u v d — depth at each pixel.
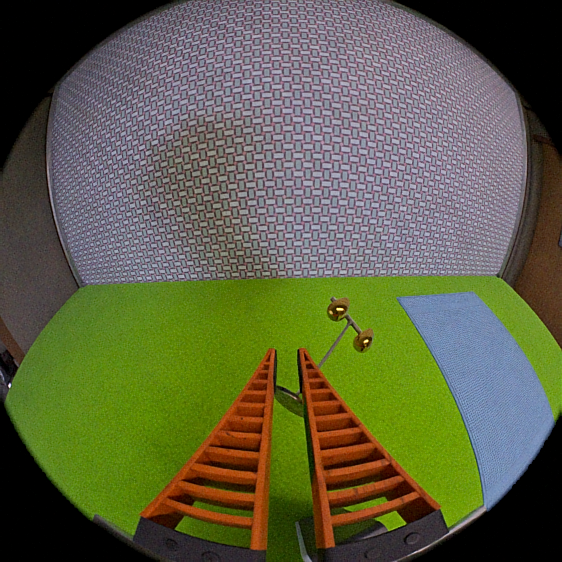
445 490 0.085
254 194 0.412
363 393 0.256
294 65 0.235
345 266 0.519
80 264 0.484
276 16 0.128
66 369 0.227
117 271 0.511
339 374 0.290
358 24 0.126
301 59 0.224
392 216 0.437
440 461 0.130
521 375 0.169
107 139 0.276
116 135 0.278
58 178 0.282
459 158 0.318
